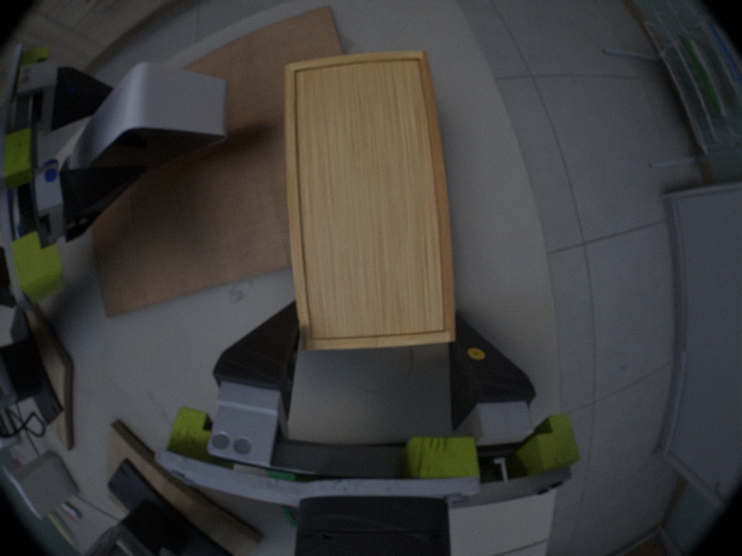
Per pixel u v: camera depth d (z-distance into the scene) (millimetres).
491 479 111
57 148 1114
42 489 223
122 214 234
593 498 931
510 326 209
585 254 883
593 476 926
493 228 206
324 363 226
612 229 861
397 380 221
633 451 895
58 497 252
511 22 834
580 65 817
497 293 209
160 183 226
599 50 793
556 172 873
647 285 855
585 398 913
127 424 262
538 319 206
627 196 842
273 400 102
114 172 126
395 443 224
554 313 205
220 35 215
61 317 266
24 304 73
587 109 834
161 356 244
